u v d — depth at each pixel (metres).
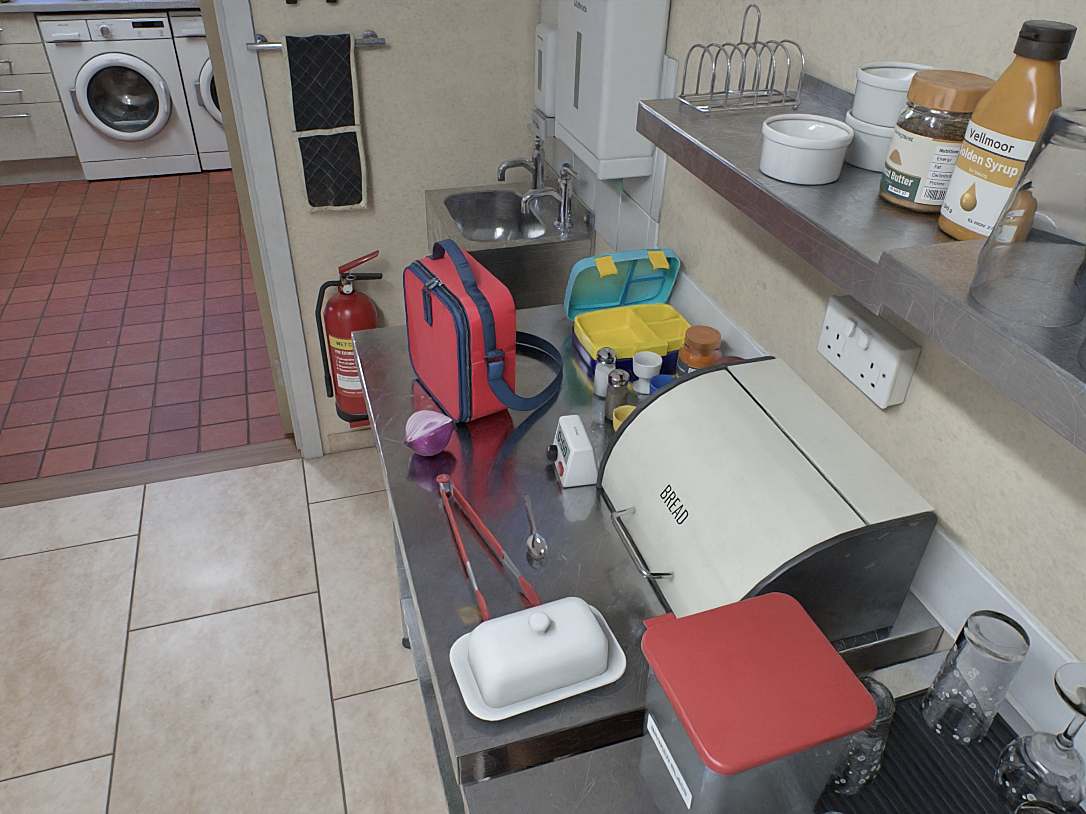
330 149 2.061
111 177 4.548
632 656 0.954
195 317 3.359
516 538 1.106
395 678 1.972
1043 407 0.470
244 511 2.429
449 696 0.904
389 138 2.155
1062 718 0.855
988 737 0.872
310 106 1.994
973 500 0.938
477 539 1.103
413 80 2.091
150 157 4.557
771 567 0.881
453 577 1.046
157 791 1.728
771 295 1.275
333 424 2.604
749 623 0.746
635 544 1.088
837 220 0.751
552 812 0.801
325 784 1.750
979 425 0.912
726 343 1.419
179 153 4.583
